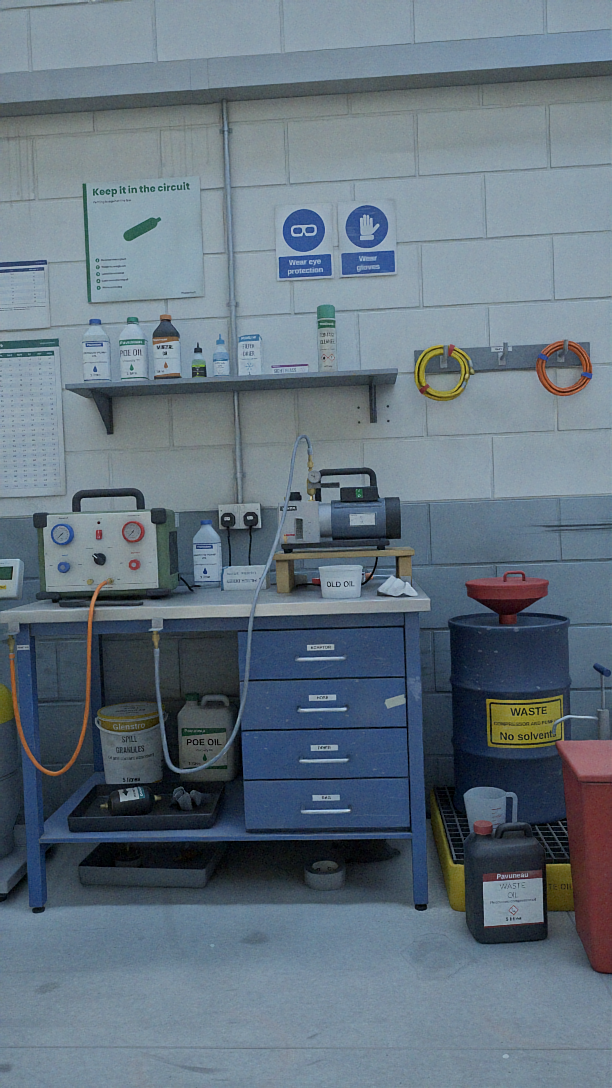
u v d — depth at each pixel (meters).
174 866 2.638
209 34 2.929
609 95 2.853
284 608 2.256
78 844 2.862
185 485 2.989
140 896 2.446
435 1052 1.691
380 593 2.352
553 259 2.883
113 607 2.306
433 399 2.879
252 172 2.936
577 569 2.913
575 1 2.849
